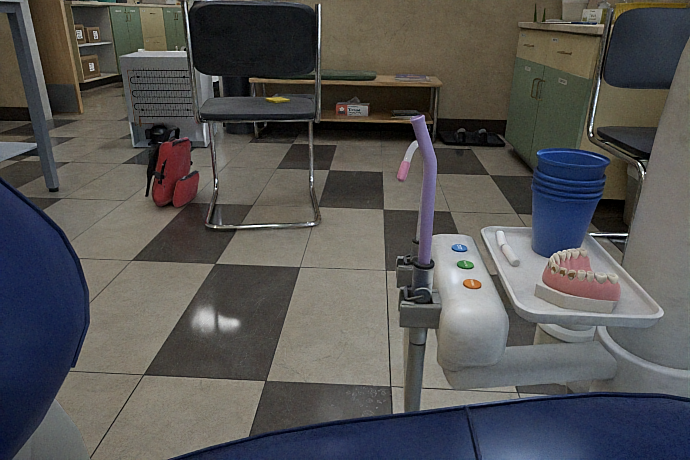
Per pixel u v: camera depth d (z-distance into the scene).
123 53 6.307
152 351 1.345
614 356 0.563
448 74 3.736
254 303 1.576
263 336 1.416
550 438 0.331
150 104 3.202
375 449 0.355
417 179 2.789
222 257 1.865
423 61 3.709
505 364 0.549
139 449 1.045
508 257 0.533
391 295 1.634
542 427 0.342
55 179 2.486
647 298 0.452
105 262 1.814
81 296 0.384
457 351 0.451
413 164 3.066
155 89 3.170
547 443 0.328
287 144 3.476
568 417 0.347
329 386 1.231
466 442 0.343
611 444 0.319
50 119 4.119
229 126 3.724
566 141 2.315
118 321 1.472
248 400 1.182
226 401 1.178
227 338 1.405
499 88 3.756
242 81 3.601
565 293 0.449
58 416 0.417
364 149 3.385
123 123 4.024
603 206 2.440
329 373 1.275
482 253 1.935
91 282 1.679
